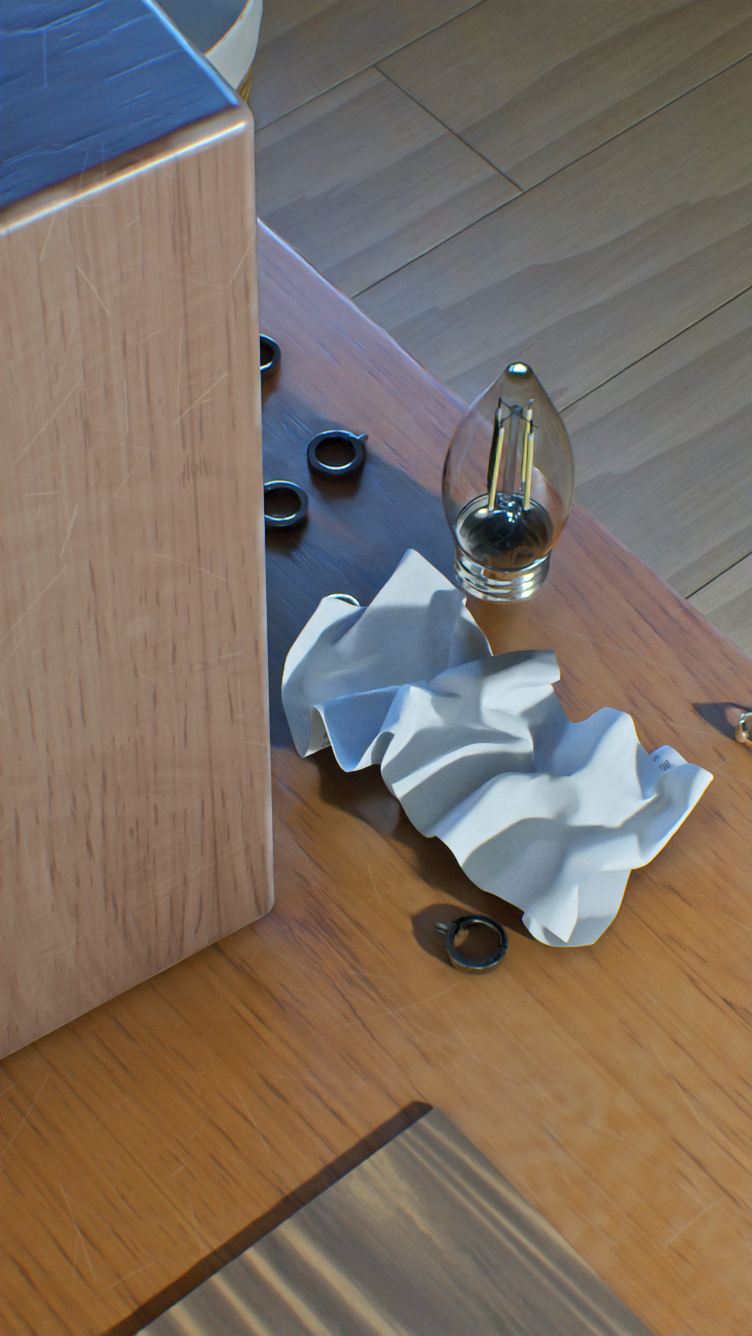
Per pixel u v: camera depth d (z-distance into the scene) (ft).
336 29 6.495
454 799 2.531
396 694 2.517
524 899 2.438
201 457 1.929
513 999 2.430
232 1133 2.355
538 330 6.004
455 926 2.454
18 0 1.764
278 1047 2.400
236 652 2.126
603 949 2.459
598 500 5.756
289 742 2.570
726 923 2.475
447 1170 2.332
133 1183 2.329
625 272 6.100
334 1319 2.259
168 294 1.789
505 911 2.478
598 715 2.526
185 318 1.815
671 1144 2.358
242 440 1.942
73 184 1.681
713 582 5.647
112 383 1.820
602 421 5.870
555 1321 2.262
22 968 2.277
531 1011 2.424
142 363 1.823
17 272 1.696
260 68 6.421
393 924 2.468
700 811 2.539
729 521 5.733
